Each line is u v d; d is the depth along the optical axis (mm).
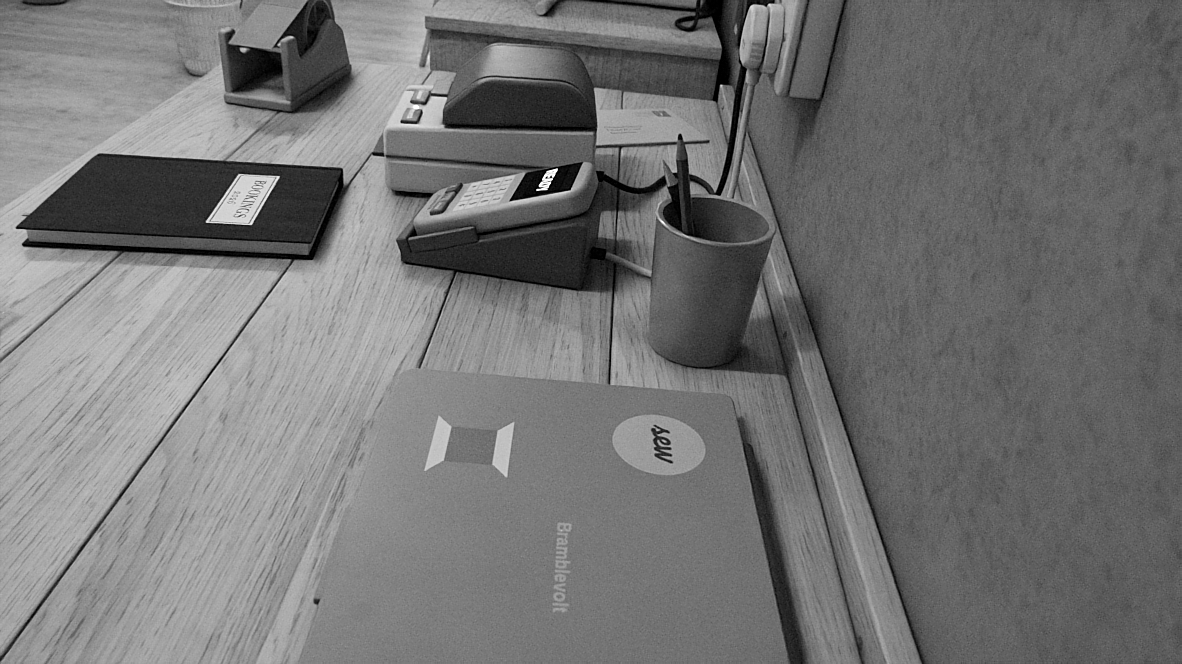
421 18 4460
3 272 633
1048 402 311
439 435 496
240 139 891
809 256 667
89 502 452
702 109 1126
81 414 509
